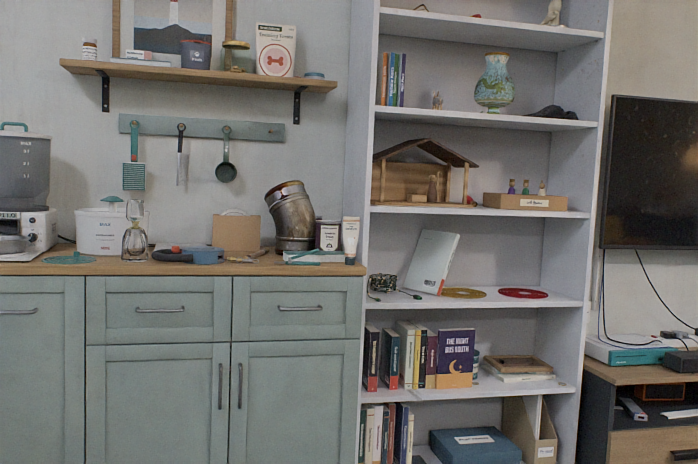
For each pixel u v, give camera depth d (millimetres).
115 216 1645
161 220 1980
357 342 1706
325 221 1858
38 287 1490
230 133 1987
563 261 2175
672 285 2495
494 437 2197
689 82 2411
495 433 2232
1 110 1834
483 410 2317
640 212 2270
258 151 2032
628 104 2209
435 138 2154
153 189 1964
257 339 1636
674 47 2378
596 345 2174
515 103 2215
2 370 1497
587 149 2053
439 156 2099
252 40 1990
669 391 2308
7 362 1497
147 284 1552
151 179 1959
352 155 1989
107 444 1576
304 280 1650
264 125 2010
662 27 2356
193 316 1595
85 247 1658
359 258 1879
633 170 2243
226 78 1821
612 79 2327
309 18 2027
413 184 2114
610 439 2002
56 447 1547
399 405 2029
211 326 1608
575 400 2091
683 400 2328
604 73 1984
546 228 2284
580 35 1959
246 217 1881
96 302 1526
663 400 2318
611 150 2212
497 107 1994
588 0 2064
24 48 1832
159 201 1972
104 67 1735
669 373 2065
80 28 1863
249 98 2007
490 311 2279
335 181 2107
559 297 2113
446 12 2115
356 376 1716
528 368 2139
